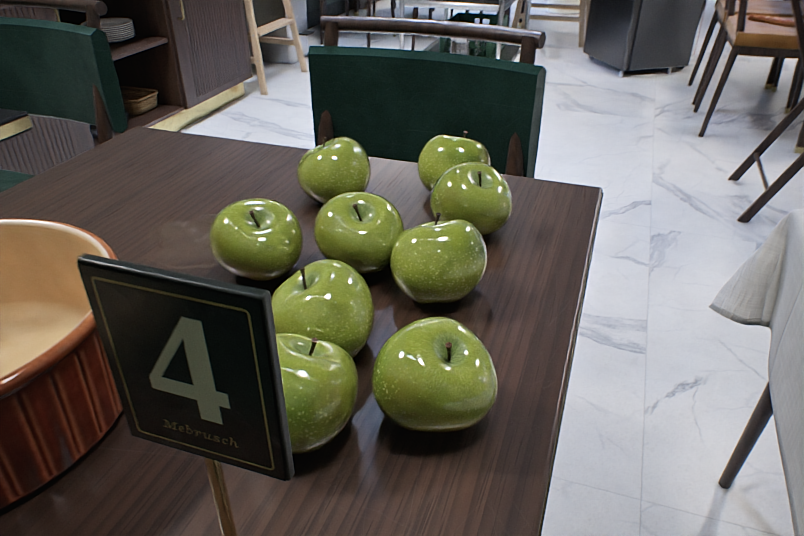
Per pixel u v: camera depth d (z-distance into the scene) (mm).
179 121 3065
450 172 608
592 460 1347
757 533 1197
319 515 361
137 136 879
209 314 171
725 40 3045
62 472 382
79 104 1341
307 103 3422
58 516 361
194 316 173
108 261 177
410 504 367
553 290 553
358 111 1125
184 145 849
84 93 1312
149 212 683
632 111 3286
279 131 3056
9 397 335
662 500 1261
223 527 225
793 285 628
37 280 502
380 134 1140
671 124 3116
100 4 1233
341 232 538
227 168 783
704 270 1982
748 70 3943
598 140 2936
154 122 2842
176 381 191
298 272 472
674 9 3677
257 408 184
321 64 1093
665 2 3640
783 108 3316
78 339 362
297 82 3762
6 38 1327
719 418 1448
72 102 1348
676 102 3409
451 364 387
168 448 403
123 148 841
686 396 1509
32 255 491
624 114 3246
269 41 3908
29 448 355
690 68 3989
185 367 186
